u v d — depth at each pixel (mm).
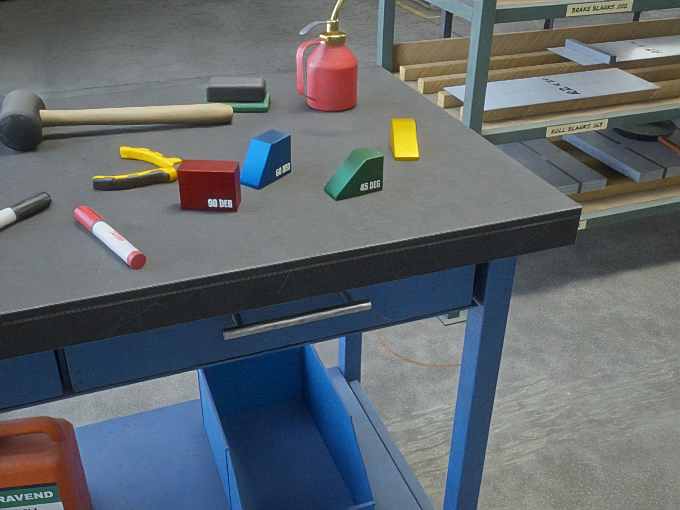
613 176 2463
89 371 785
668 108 2103
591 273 2424
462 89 2094
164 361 814
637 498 1624
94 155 971
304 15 5477
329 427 1356
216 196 830
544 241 867
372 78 1271
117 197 867
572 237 881
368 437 1429
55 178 909
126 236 787
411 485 1351
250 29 5103
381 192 887
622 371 1996
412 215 837
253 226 810
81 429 1438
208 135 1037
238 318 794
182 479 1334
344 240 786
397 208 852
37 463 1087
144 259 732
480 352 983
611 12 1864
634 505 1607
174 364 821
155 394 1894
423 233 801
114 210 838
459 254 829
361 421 1467
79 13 5442
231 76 4187
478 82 1813
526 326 2167
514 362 2023
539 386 1939
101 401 1869
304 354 1438
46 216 824
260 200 865
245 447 1397
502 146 2481
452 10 1844
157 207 846
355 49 4701
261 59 4484
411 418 1830
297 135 1041
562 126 1989
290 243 779
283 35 4976
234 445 1401
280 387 1482
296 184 903
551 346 2087
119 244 741
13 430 1094
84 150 985
